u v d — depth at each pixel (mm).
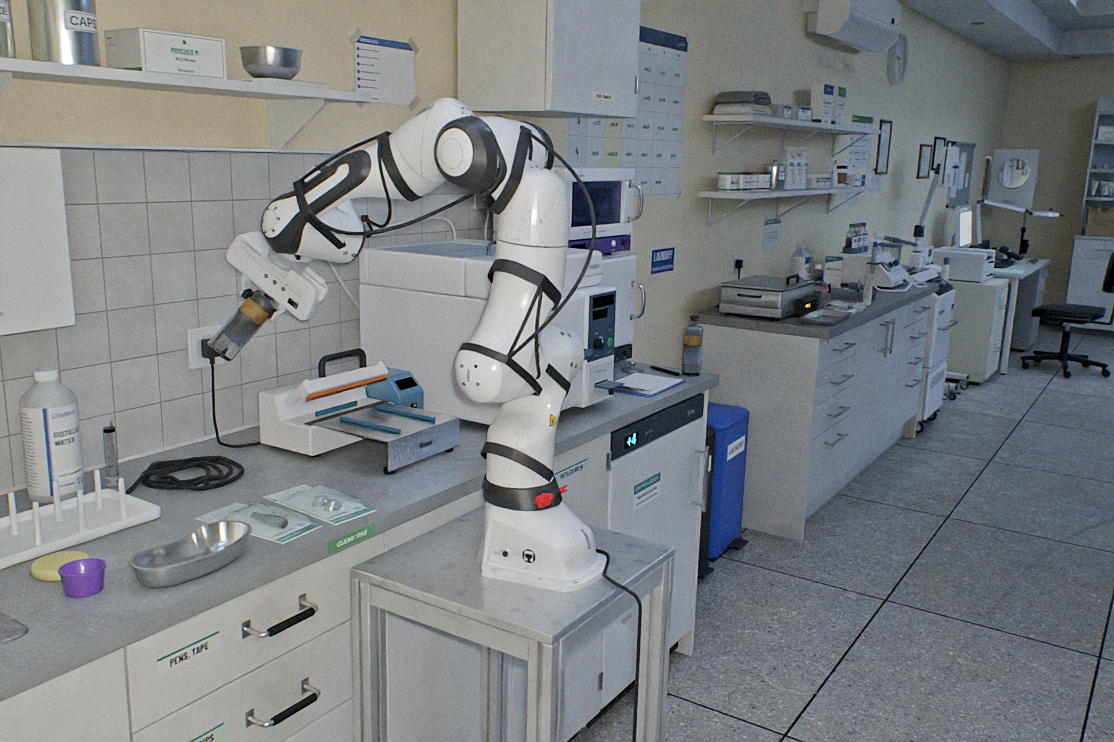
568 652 1406
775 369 3874
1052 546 3965
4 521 1572
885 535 4029
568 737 2410
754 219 4494
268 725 1495
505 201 1436
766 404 3921
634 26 2729
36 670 1176
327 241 1673
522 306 1457
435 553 1621
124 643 1272
